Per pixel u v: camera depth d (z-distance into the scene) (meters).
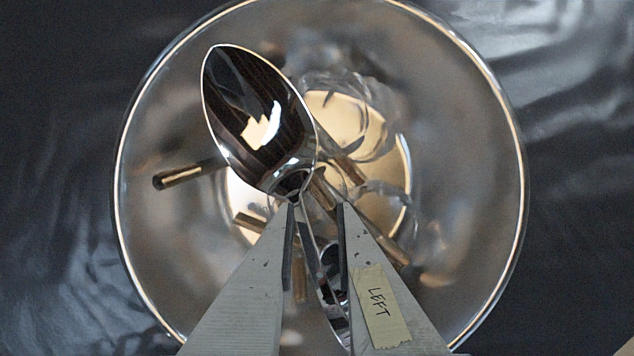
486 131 0.268
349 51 0.296
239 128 0.169
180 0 0.335
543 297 0.366
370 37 0.275
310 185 0.284
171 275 0.275
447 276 0.294
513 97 0.349
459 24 0.343
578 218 0.360
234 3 0.239
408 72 0.291
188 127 0.293
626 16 0.346
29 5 0.332
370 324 0.105
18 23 0.333
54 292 0.354
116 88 0.340
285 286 0.123
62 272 0.352
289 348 0.289
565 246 0.362
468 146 0.287
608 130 0.354
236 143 0.169
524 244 0.361
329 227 0.322
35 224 0.348
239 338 0.103
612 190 0.359
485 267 0.270
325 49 0.297
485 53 0.345
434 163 0.327
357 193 0.321
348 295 0.119
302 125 0.165
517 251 0.257
